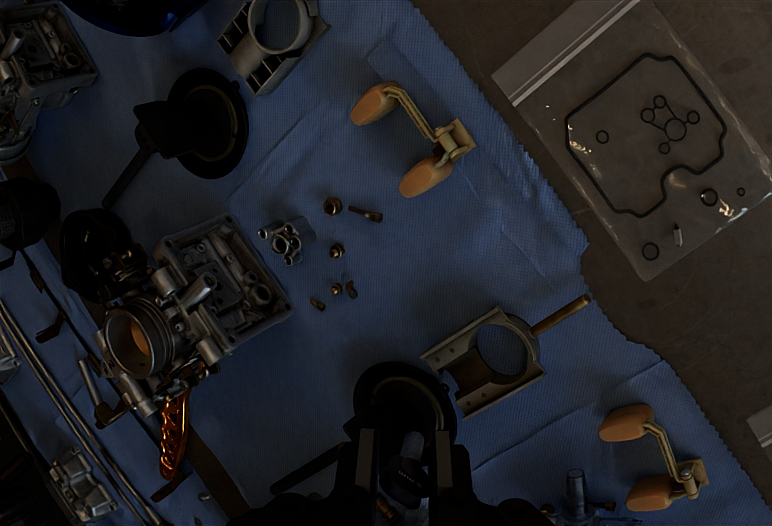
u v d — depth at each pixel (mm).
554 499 448
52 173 599
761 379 364
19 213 556
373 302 472
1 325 716
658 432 377
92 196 580
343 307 484
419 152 427
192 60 488
